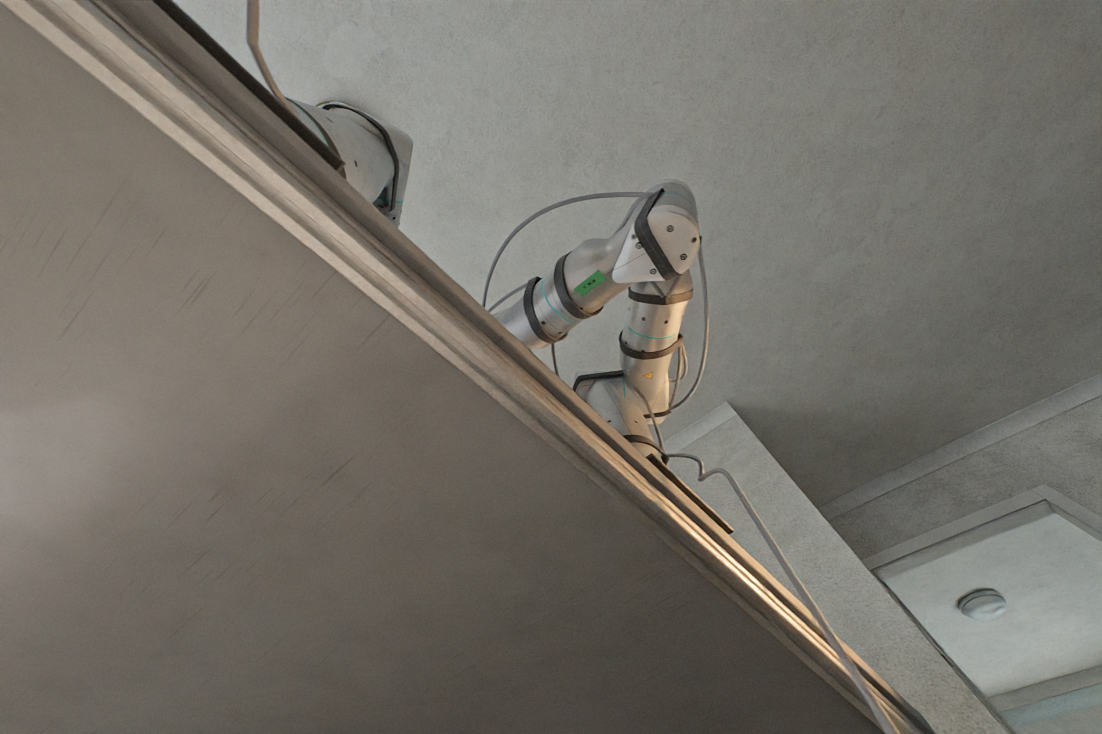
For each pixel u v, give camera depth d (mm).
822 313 2246
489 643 572
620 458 423
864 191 1974
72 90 282
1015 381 2467
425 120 1797
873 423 2587
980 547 3093
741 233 2040
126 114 288
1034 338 2345
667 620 558
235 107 285
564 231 2011
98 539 459
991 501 2402
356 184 509
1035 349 2376
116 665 556
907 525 2565
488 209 1959
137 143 295
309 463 423
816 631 570
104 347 361
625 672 610
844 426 2594
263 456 417
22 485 424
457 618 546
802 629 532
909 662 1298
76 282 336
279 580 500
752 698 643
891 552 2515
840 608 1488
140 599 503
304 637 550
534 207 1959
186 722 621
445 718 650
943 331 2313
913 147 1901
